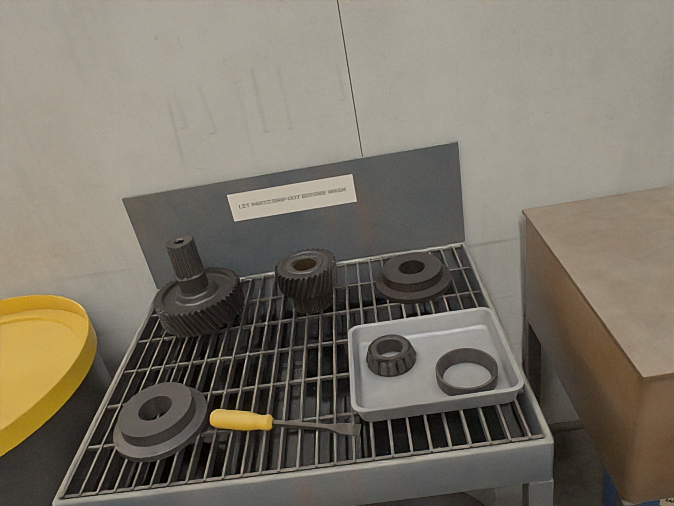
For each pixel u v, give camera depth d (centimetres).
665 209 119.0
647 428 85.7
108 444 96.6
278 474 84.5
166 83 118.6
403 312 115.5
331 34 114.3
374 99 121.0
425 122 123.7
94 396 118.3
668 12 113.0
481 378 94.5
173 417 93.7
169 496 85.6
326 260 119.6
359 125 123.8
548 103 122.0
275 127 123.7
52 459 106.6
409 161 126.4
